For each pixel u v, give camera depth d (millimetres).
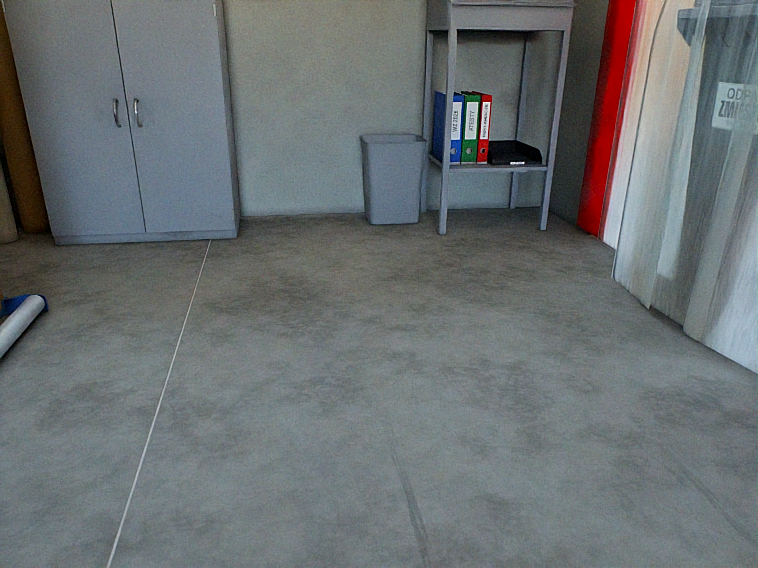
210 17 2431
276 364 1730
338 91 3006
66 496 1226
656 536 1143
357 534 1139
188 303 2122
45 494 1231
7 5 2303
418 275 2398
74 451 1359
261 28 2839
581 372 1706
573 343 1870
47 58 2393
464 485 1267
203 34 2450
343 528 1152
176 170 2638
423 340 1878
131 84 2478
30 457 1339
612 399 1579
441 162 2937
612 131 2641
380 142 2863
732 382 1665
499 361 1759
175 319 2001
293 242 2772
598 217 2795
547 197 2927
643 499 1235
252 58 2882
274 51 2887
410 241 2804
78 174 2578
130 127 2553
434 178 3263
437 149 3022
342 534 1138
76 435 1414
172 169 2634
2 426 1444
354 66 2973
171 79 2495
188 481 1270
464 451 1372
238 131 3001
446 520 1174
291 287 2268
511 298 2193
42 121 2477
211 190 2697
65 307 2080
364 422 1472
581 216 2953
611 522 1175
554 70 3144
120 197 2644
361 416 1495
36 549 1100
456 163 2885
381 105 3067
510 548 1111
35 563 1071
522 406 1544
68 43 2385
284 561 1078
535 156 2969
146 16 2393
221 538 1126
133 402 1543
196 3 2404
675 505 1220
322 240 2804
